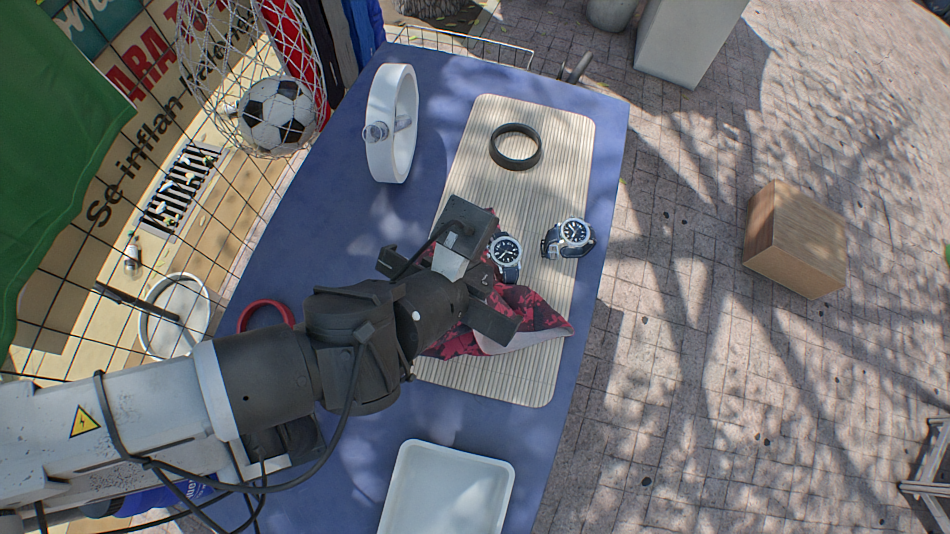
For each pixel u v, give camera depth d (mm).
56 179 357
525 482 477
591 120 693
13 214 311
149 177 683
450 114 688
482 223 314
